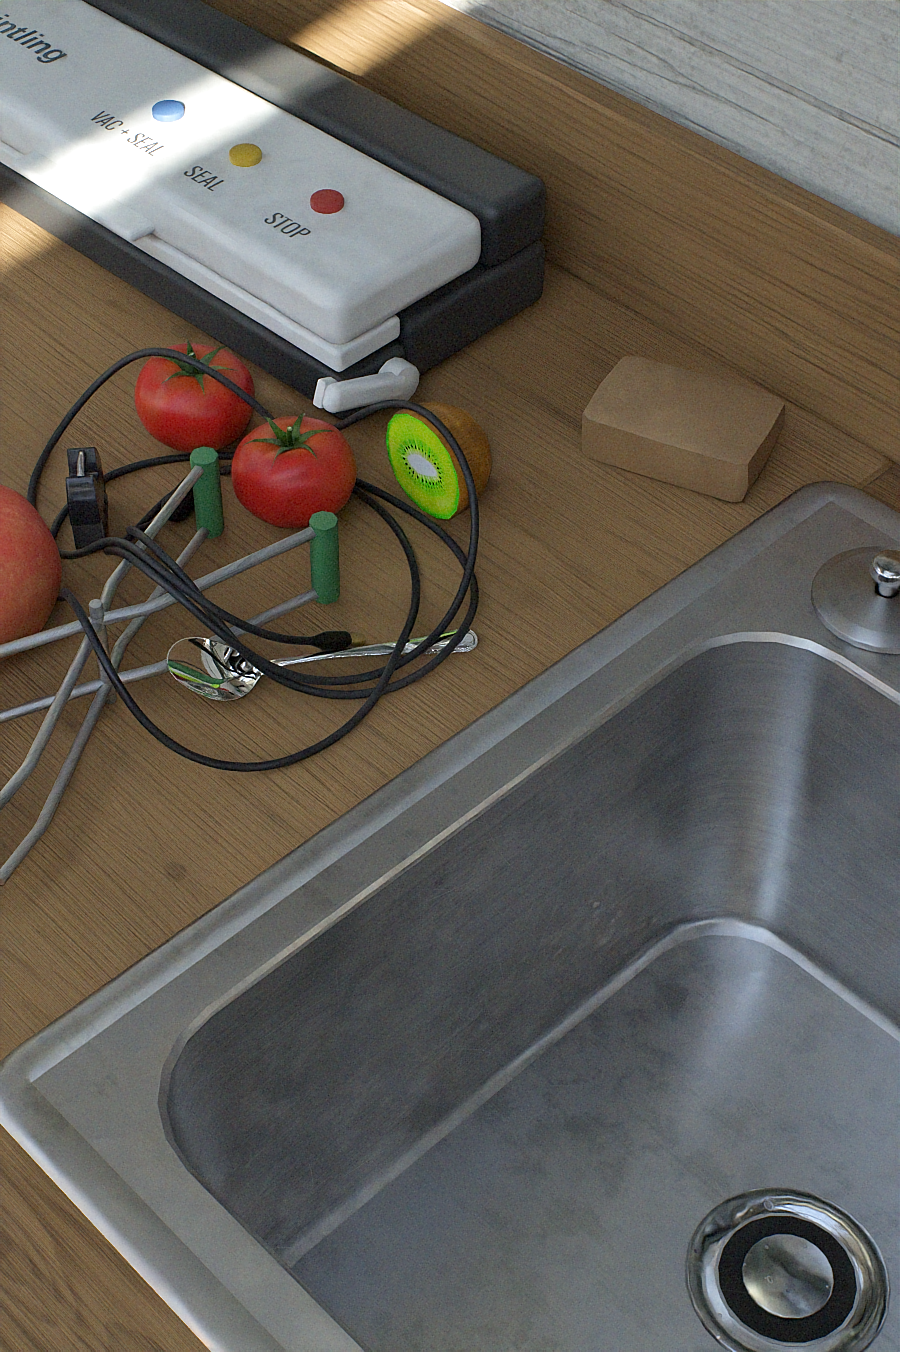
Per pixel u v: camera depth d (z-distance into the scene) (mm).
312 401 1050
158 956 804
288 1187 899
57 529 978
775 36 964
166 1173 739
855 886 985
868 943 998
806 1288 912
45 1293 710
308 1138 890
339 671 917
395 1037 901
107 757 881
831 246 972
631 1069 994
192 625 937
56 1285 712
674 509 993
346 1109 902
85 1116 756
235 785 870
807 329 1012
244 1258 716
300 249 999
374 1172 949
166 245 1055
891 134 942
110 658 886
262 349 1044
